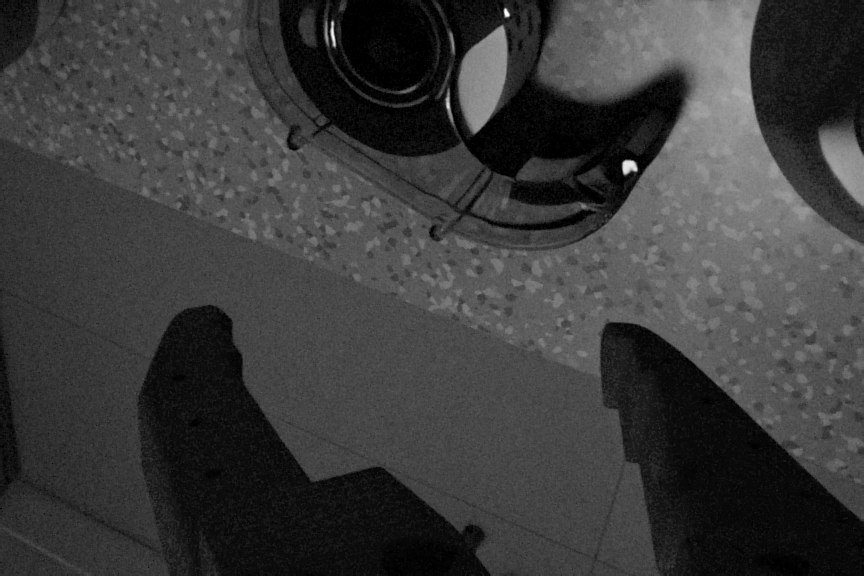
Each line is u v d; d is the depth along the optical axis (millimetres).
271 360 1738
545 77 267
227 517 98
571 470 1583
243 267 1667
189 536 113
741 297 273
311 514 98
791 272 264
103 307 1854
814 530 118
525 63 255
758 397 284
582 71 262
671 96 255
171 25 307
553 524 1650
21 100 348
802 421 282
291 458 125
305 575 89
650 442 147
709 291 276
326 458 1794
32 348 1998
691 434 135
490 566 1753
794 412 282
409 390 1643
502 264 299
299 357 1708
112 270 1799
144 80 321
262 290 1673
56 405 2051
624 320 291
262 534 95
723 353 282
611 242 281
